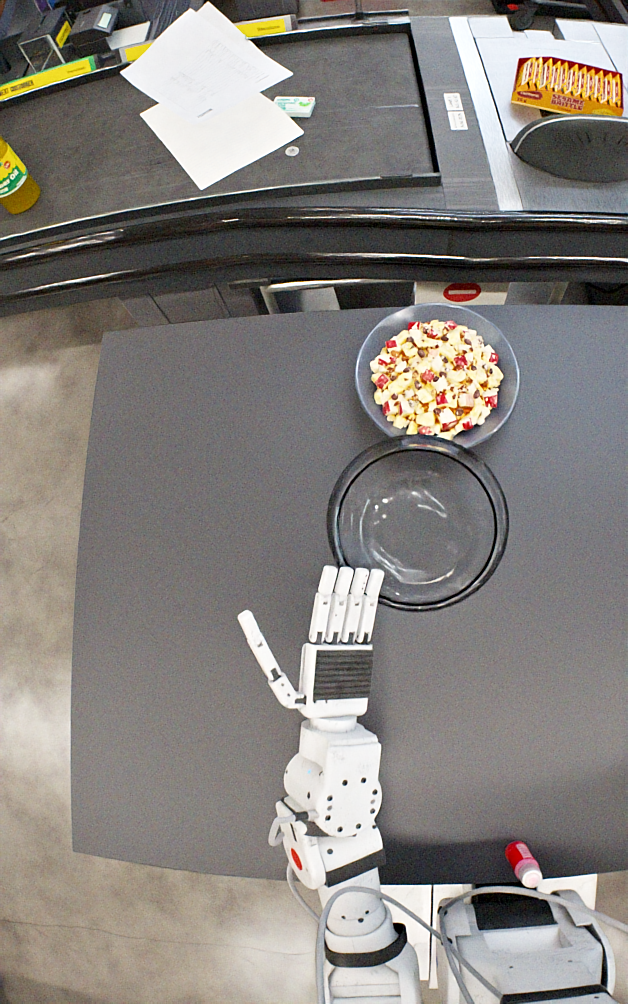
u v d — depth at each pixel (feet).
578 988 1.463
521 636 2.487
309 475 2.803
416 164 2.804
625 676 2.370
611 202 2.605
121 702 2.657
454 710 2.450
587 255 2.798
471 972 1.695
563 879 3.200
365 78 3.033
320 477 2.793
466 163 2.771
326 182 2.750
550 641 2.462
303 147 2.934
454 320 2.739
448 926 2.166
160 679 2.660
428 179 2.705
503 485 2.663
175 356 3.070
